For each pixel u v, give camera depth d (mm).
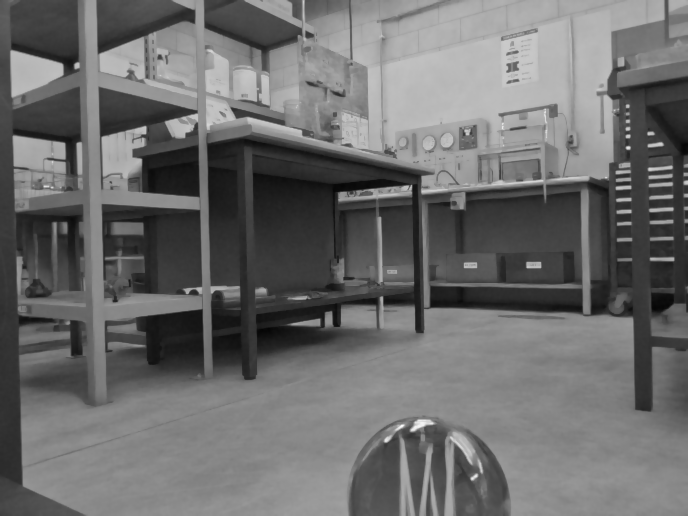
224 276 2686
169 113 2180
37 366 2368
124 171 4984
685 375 1935
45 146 4425
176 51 5460
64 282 4533
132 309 1815
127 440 1382
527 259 3974
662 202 3424
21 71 4286
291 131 2162
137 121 2296
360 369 2157
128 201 1809
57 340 3112
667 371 2003
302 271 3155
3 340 568
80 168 4655
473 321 3524
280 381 1985
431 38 5002
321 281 3294
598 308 4104
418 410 1585
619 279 3571
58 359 2522
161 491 1077
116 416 1594
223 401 1731
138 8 2077
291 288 3077
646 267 1518
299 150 2262
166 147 2214
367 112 3265
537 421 1459
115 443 1362
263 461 1221
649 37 4013
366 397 1739
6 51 574
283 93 6018
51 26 2220
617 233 3572
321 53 2919
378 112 5334
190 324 2519
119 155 4946
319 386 1897
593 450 1242
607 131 4182
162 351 2463
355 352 2527
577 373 2004
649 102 1510
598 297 4241
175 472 1170
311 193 3230
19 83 4273
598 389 1772
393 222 5263
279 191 3009
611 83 1951
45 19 2154
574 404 1609
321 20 5707
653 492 1024
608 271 4160
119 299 2004
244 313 2022
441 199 4239
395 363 2258
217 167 2652
